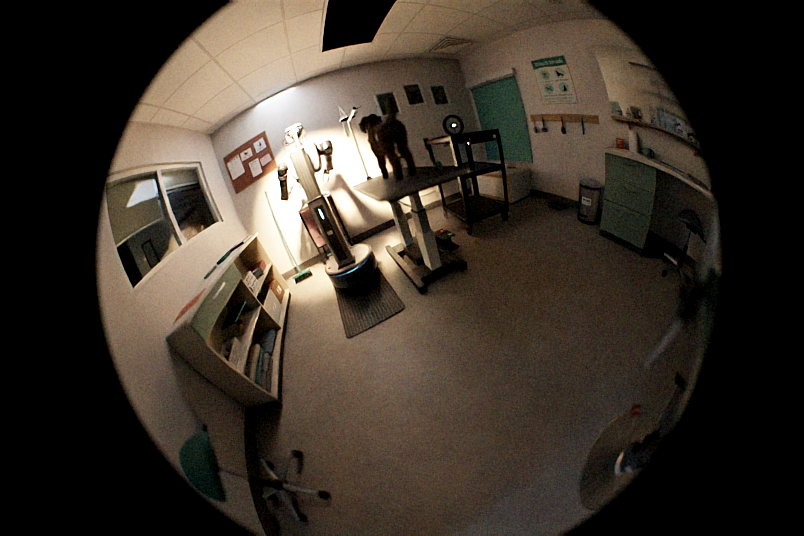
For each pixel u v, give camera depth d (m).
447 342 1.111
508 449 0.497
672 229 0.554
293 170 1.310
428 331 1.223
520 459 0.429
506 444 0.522
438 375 0.947
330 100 1.808
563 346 0.794
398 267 1.951
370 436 0.718
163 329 0.398
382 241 2.577
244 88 0.928
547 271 1.285
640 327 0.544
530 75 1.327
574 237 1.470
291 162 1.274
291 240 2.382
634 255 0.943
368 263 1.763
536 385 0.701
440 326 1.228
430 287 1.573
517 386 0.742
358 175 2.415
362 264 1.706
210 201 1.313
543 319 0.990
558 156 1.759
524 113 1.809
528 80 1.408
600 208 1.511
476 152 2.940
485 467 0.460
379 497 0.408
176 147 0.605
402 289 1.654
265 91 1.256
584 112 1.068
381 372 1.052
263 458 0.526
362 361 1.150
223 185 1.592
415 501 0.377
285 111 1.631
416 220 1.437
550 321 0.957
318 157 1.338
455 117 2.401
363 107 2.018
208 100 0.642
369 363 1.126
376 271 1.868
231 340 0.893
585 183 1.363
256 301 1.289
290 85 1.459
